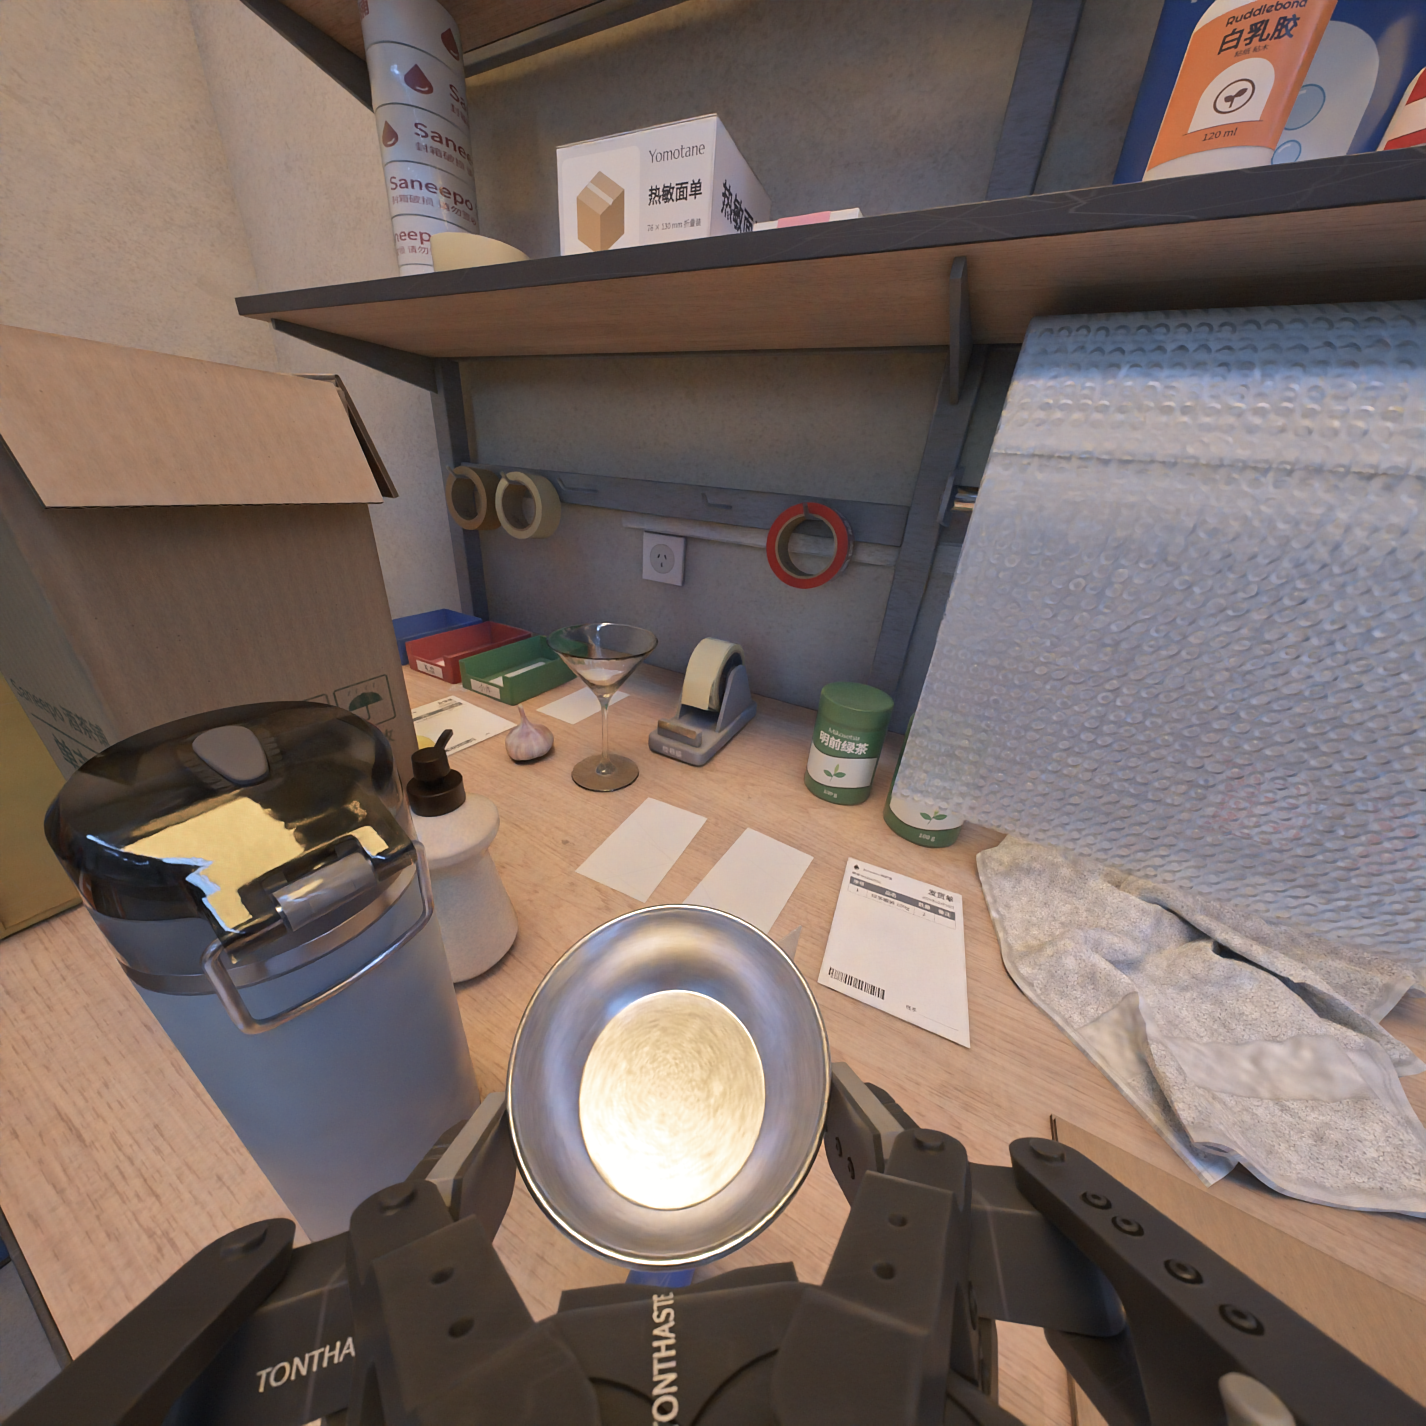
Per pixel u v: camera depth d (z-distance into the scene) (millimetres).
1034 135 444
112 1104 267
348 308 581
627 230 461
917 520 596
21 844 337
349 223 912
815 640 776
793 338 547
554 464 889
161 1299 63
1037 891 440
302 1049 156
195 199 978
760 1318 58
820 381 646
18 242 824
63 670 203
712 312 482
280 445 223
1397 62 307
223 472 204
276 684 254
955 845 519
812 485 697
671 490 749
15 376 160
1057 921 417
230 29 883
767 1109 130
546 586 1004
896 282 374
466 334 660
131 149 897
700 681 632
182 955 129
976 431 589
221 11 878
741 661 688
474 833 305
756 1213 104
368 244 909
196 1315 60
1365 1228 261
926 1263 57
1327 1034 321
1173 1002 367
